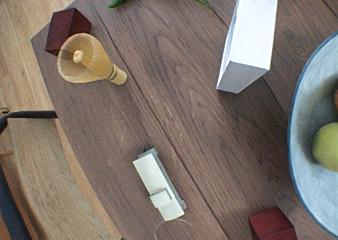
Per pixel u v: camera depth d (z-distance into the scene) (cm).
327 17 22.3
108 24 28.5
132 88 27.3
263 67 12.4
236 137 24.5
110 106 27.9
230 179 24.4
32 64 122.0
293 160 17.1
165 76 26.4
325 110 21.3
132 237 26.8
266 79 23.9
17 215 20.9
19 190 122.4
